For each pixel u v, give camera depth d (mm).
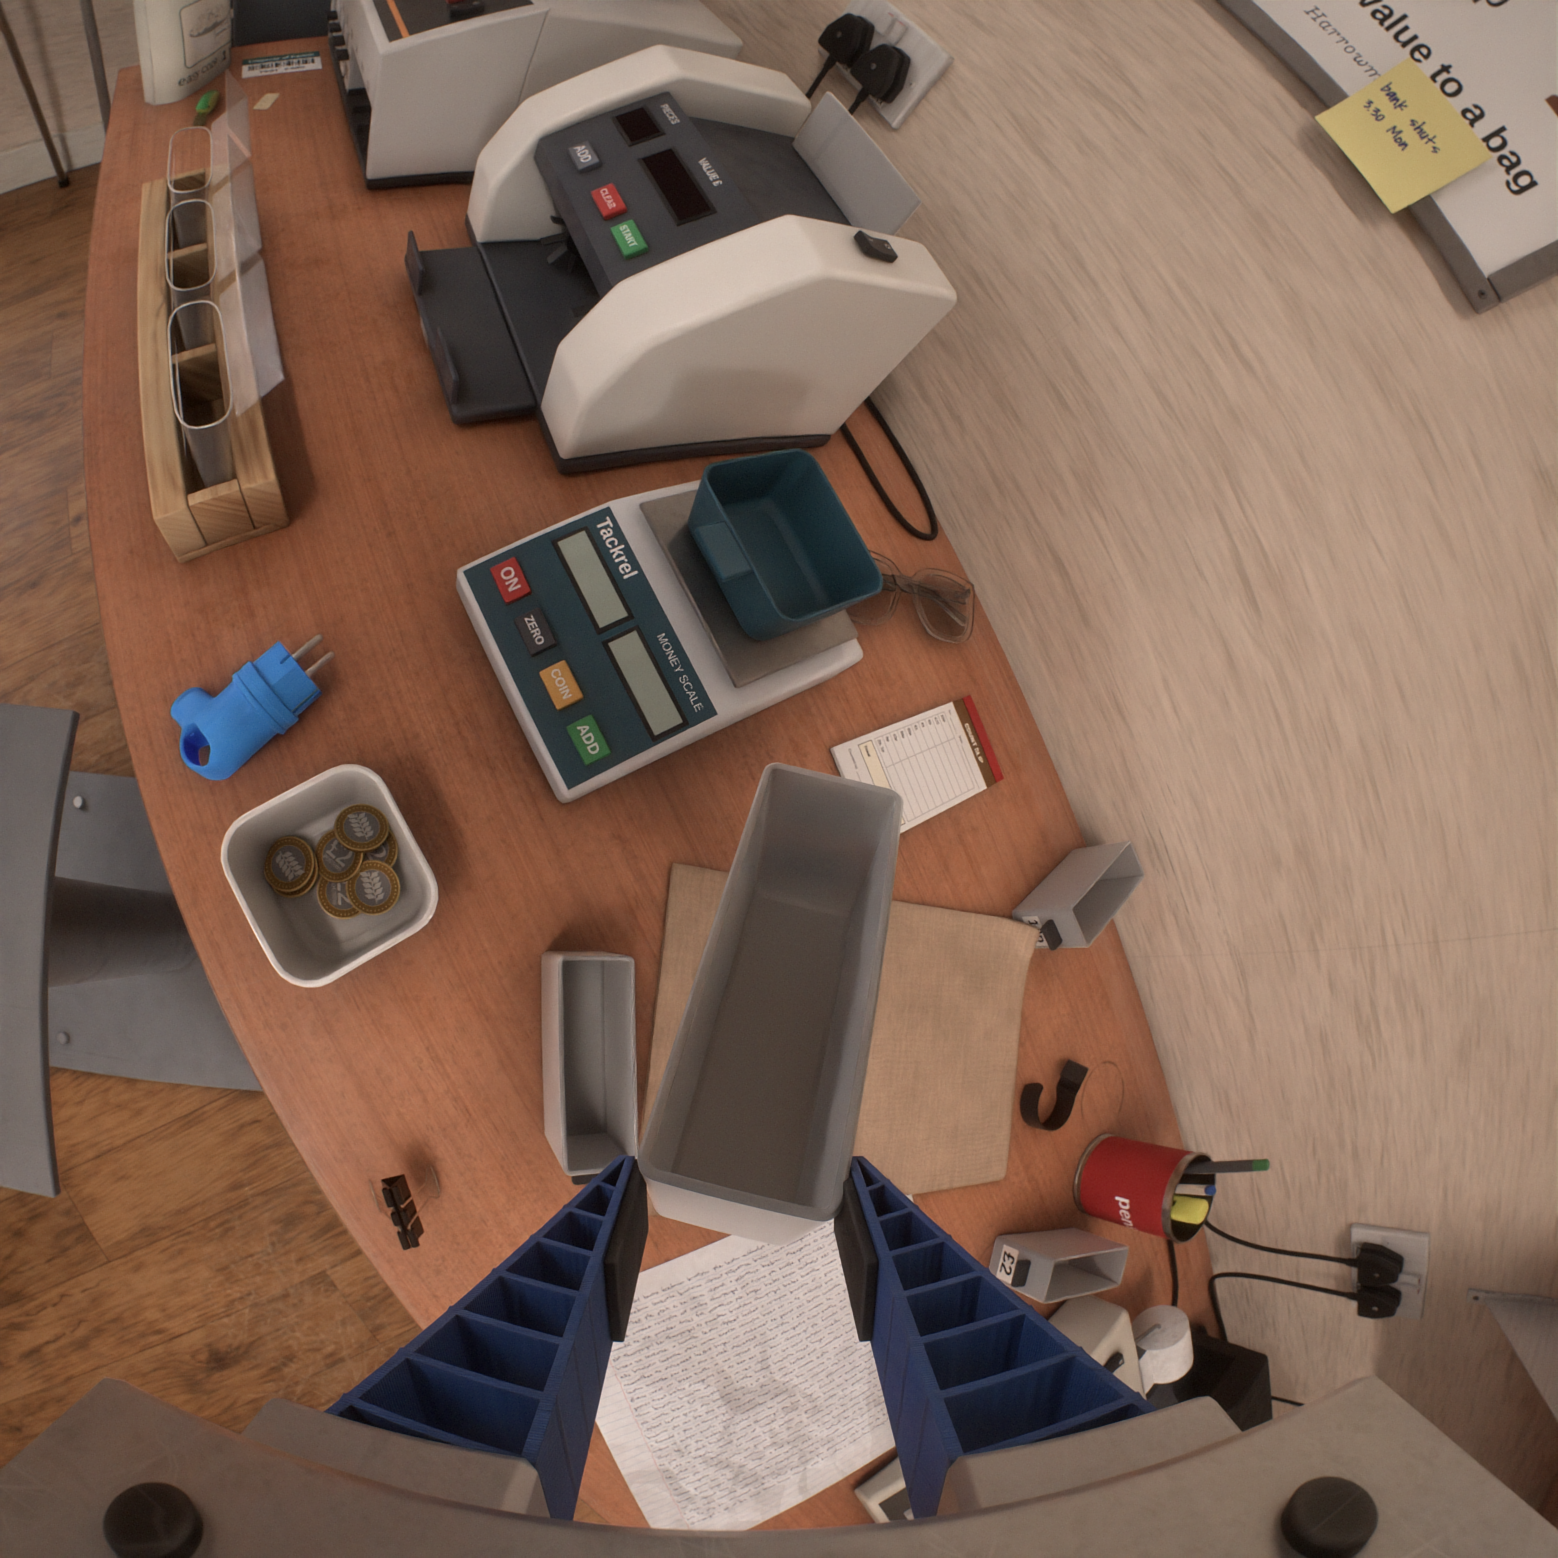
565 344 330
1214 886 493
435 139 342
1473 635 269
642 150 304
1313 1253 464
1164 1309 458
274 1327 718
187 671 280
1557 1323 225
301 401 326
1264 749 420
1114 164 306
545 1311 71
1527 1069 284
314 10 328
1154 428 391
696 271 298
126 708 261
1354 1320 443
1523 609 236
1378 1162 409
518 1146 319
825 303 319
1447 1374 335
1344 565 325
